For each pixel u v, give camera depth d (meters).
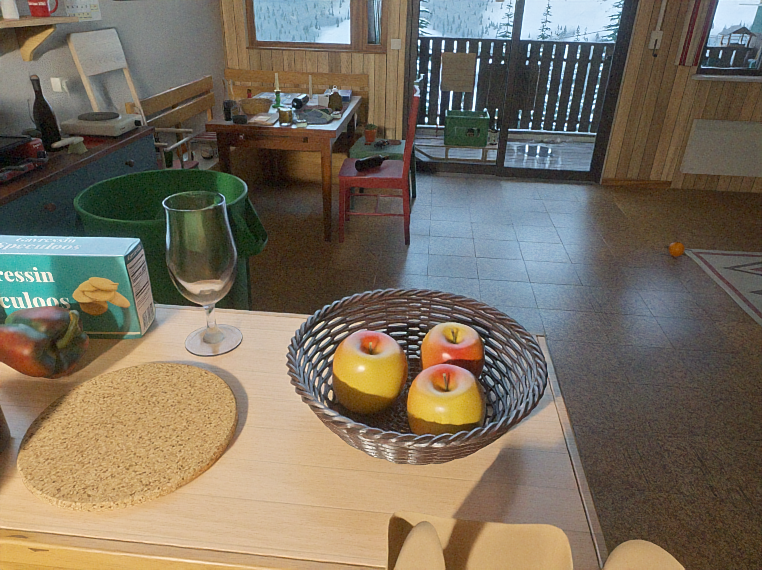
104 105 3.047
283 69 4.710
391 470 0.487
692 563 1.636
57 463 0.471
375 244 3.633
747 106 4.499
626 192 4.738
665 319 2.878
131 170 2.613
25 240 0.636
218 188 2.379
